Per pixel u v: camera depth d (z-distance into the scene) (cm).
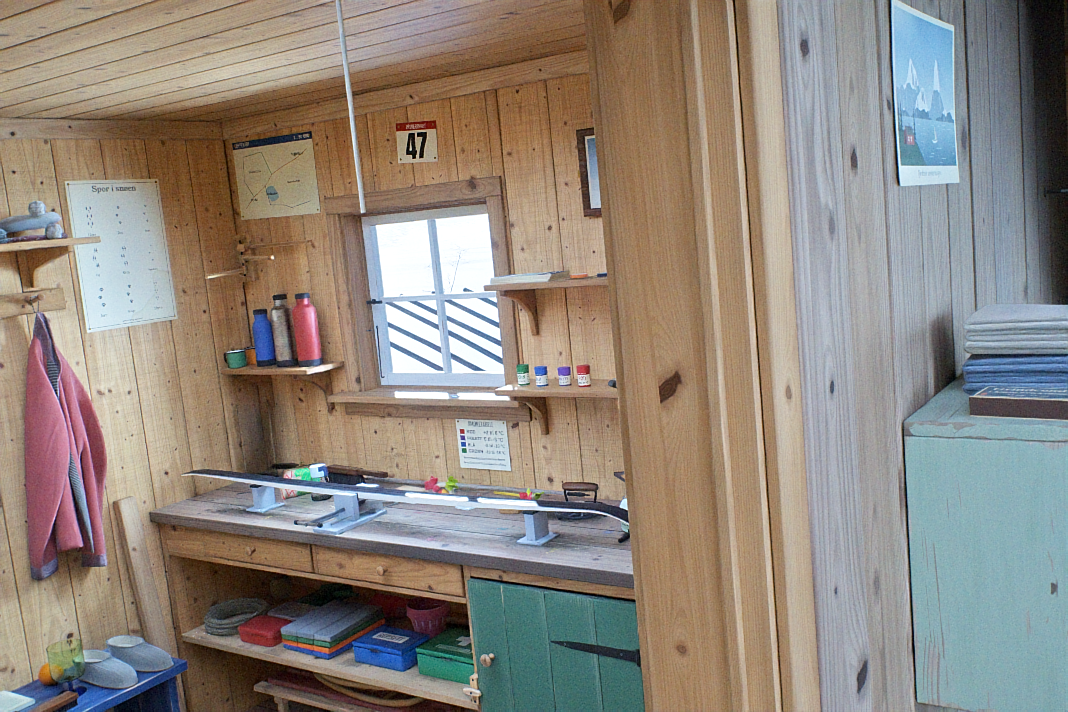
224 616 381.0
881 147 115.7
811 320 96.3
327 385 380.9
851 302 106.8
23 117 327.1
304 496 364.4
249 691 397.1
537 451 336.0
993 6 166.5
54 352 329.1
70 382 334.6
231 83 299.3
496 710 289.9
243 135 384.4
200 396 384.2
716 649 91.0
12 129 323.7
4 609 323.4
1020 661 118.2
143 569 356.5
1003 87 173.3
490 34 261.3
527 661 280.5
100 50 232.6
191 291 381.0
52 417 325.4
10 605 325.0
